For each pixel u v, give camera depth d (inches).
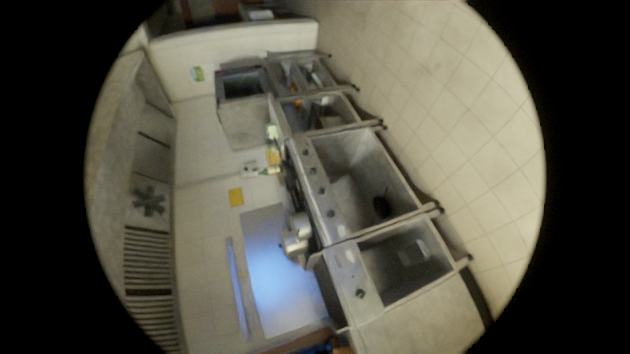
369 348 35.48
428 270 51.56
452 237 50.95
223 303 57.13
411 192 52.90
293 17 126.75
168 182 74.59
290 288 61.39
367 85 71.58
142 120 75.63
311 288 61.40
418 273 56.04
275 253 66.70
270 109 70.05
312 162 53.97
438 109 46.47
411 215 49.25
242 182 80.03
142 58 66.25
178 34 79.60
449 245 52.44
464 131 41.41
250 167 81.50
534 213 29.68
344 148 70.09
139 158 67.60
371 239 49.87
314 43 103.28
